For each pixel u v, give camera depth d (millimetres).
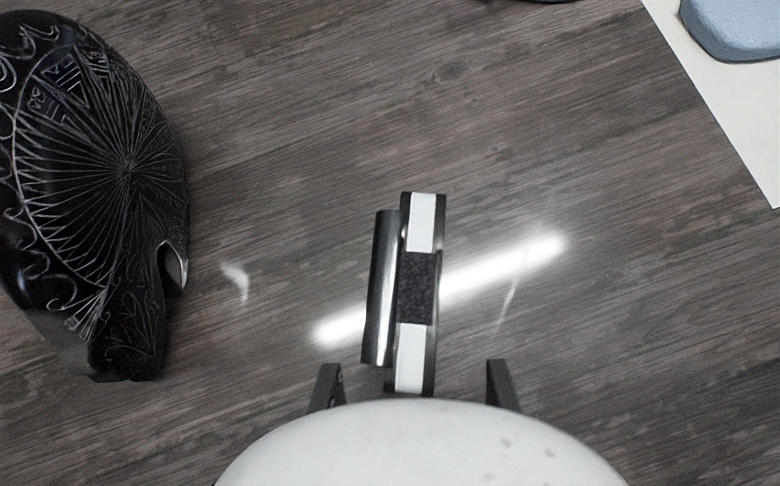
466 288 190
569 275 189
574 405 176
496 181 201
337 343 188
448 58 217
